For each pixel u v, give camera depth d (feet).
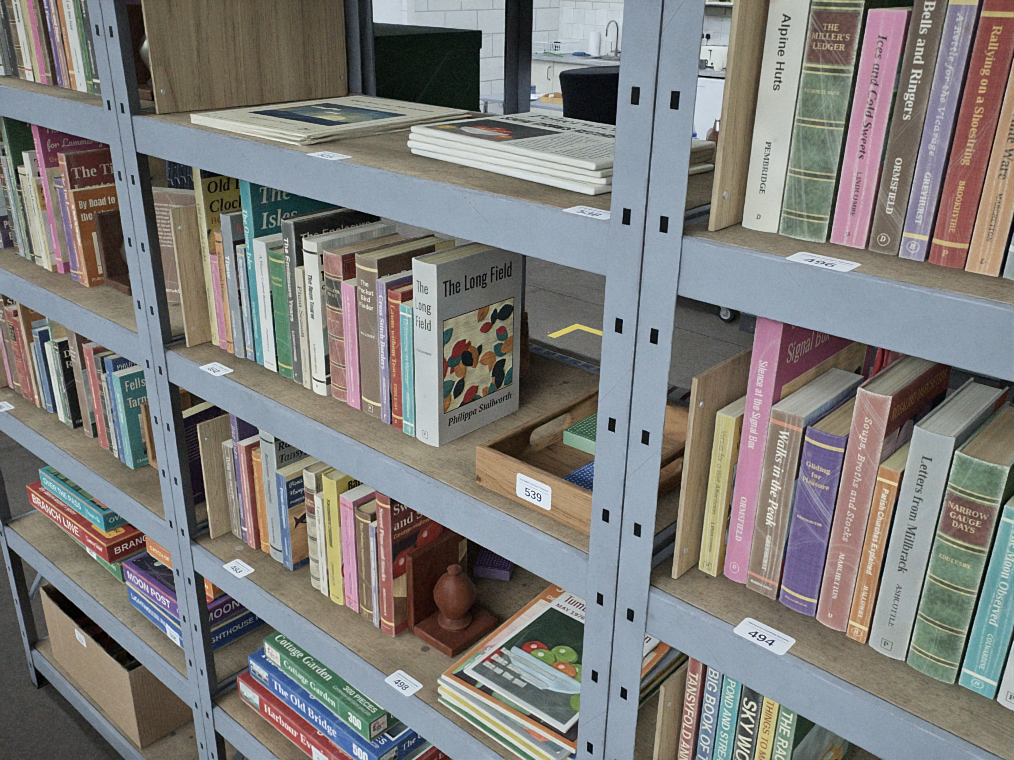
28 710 7.994
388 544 4.426
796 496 2.877
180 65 4.462
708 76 28.957
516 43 6.288
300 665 5.439
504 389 4.180
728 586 3.097
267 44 4.768
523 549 3.419
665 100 2.494
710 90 28.517
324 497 4.661
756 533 3.005
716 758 3.412
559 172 3.177
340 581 4.799
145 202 4.667
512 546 3.455
